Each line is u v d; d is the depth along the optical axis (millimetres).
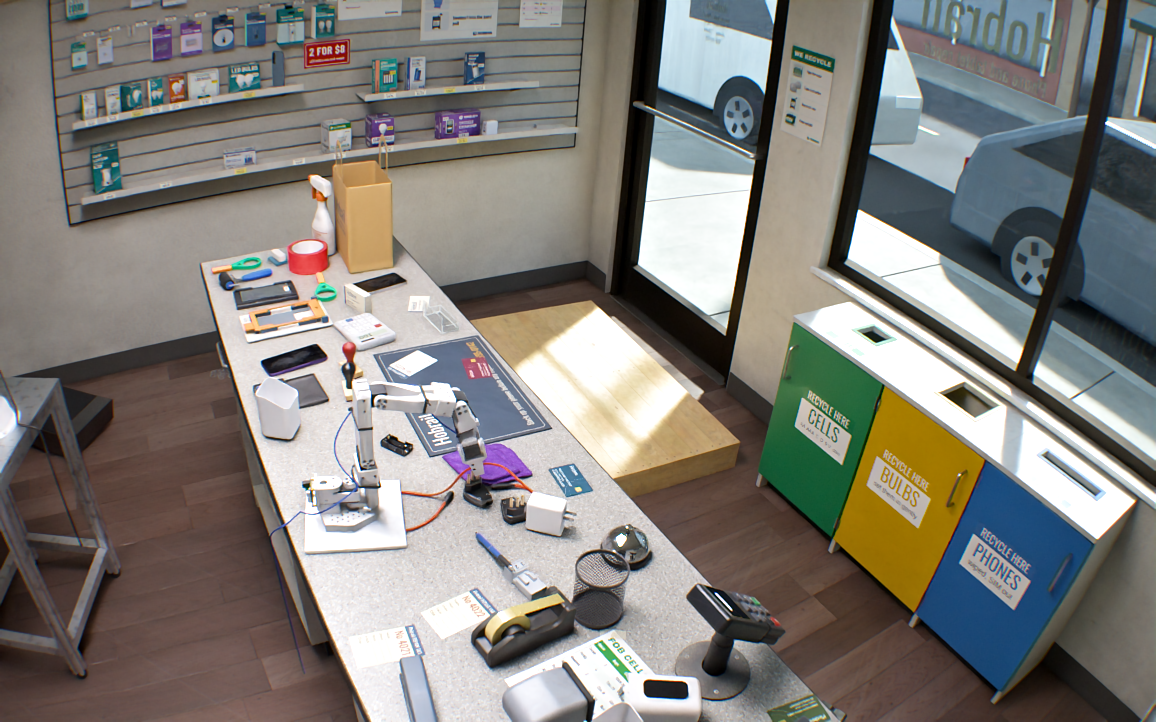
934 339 2490
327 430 1587
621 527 1348
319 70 3130
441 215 3793
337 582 1243
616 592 1257
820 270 2880
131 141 2844
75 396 2888
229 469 2821
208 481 2750
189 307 3345
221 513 2616
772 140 2958
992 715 2035
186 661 2051
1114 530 1818
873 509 2440
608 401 3192
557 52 3643
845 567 2620
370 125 3270
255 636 2181
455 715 1047
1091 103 1809
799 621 2404
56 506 2504
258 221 3336
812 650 2299
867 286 2764
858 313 2671
